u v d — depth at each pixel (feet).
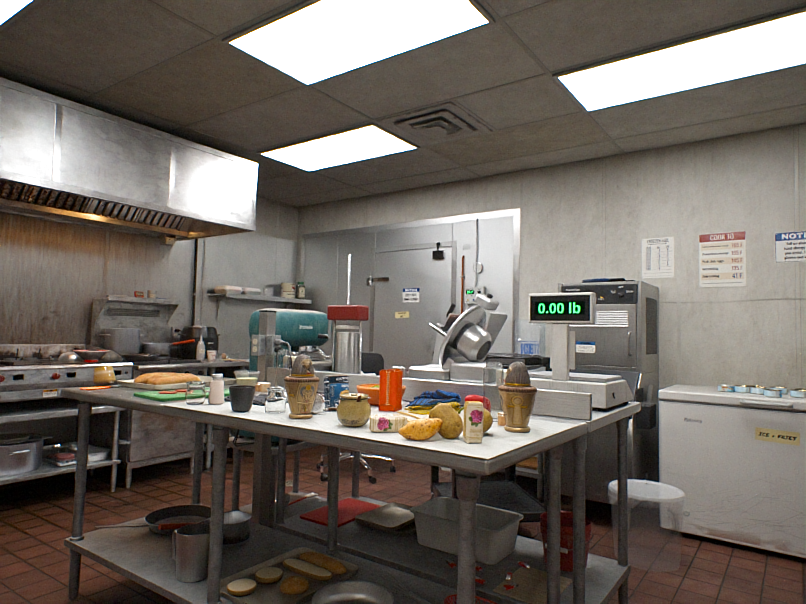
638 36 8.612
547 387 7.192
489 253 16.125
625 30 8.452
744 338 12.341
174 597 6.375
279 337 9.218
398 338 17.855
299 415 5.626
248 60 9.647
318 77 10.093
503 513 8.358
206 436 15.762
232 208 14.076
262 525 8.630
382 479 14.572
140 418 13.323
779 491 9.993
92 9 8.251
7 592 8.079
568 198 14.848
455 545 7.869
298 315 10.326
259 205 19.412
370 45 8.932
